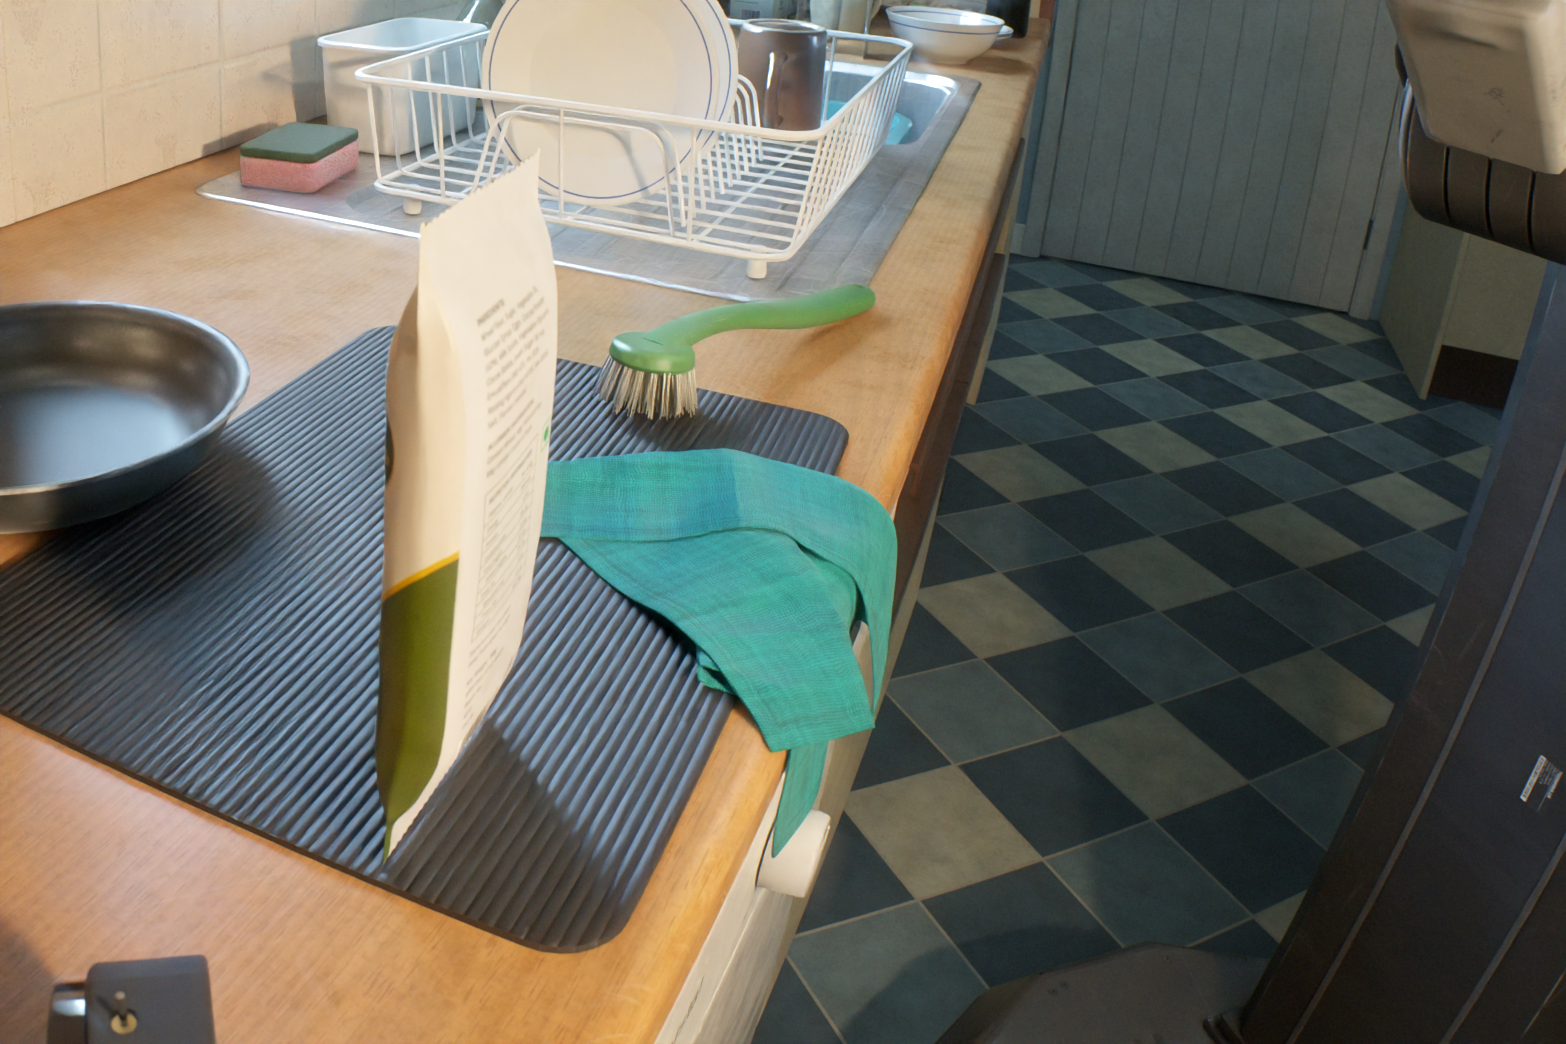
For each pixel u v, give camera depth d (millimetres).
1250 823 1411
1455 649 687
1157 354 2909
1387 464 2301
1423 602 1823
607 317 741
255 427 602
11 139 897
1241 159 3217
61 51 922
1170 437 2482
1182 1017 894
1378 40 2911
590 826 352
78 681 419
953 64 1580
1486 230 410
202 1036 209
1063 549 2095
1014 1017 928
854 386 644
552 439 588
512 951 312
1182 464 2366
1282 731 1572
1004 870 1400
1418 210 439
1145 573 2001
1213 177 3276
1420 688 715
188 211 944
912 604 1645
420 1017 292
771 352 689
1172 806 1465
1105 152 3441
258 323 734
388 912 326
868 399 629
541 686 416
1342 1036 735
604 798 363
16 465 561
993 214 982
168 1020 213
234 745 389
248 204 955
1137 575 1997
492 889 330
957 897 1368
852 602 476
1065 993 942
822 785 759
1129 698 1689
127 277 808
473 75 1157
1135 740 1599
